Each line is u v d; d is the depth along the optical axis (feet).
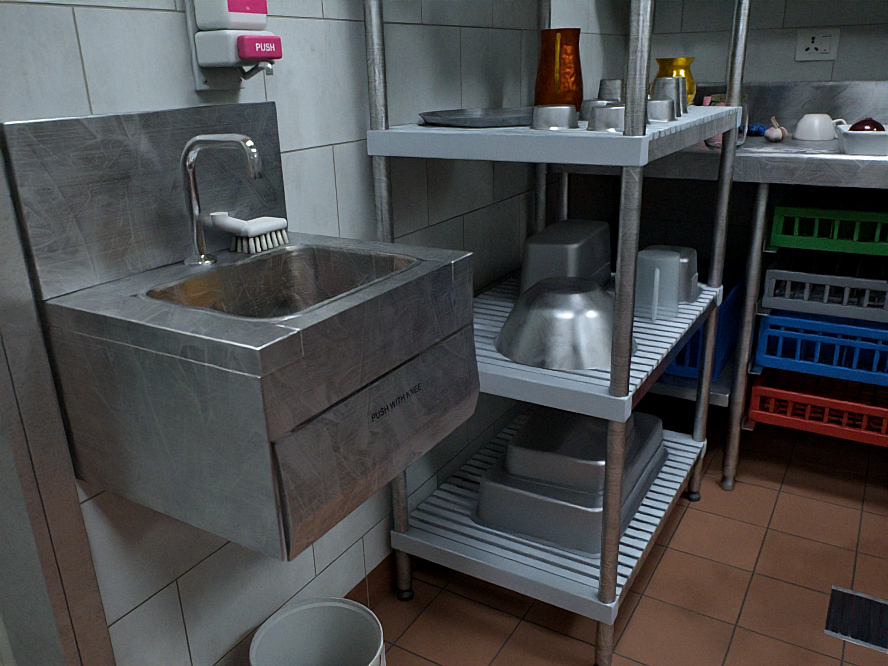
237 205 3.602
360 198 4.526
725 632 5.091
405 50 4.684
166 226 3.268
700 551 5.933
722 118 5.057
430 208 5.226
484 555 5.011
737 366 6.351
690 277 5.590
